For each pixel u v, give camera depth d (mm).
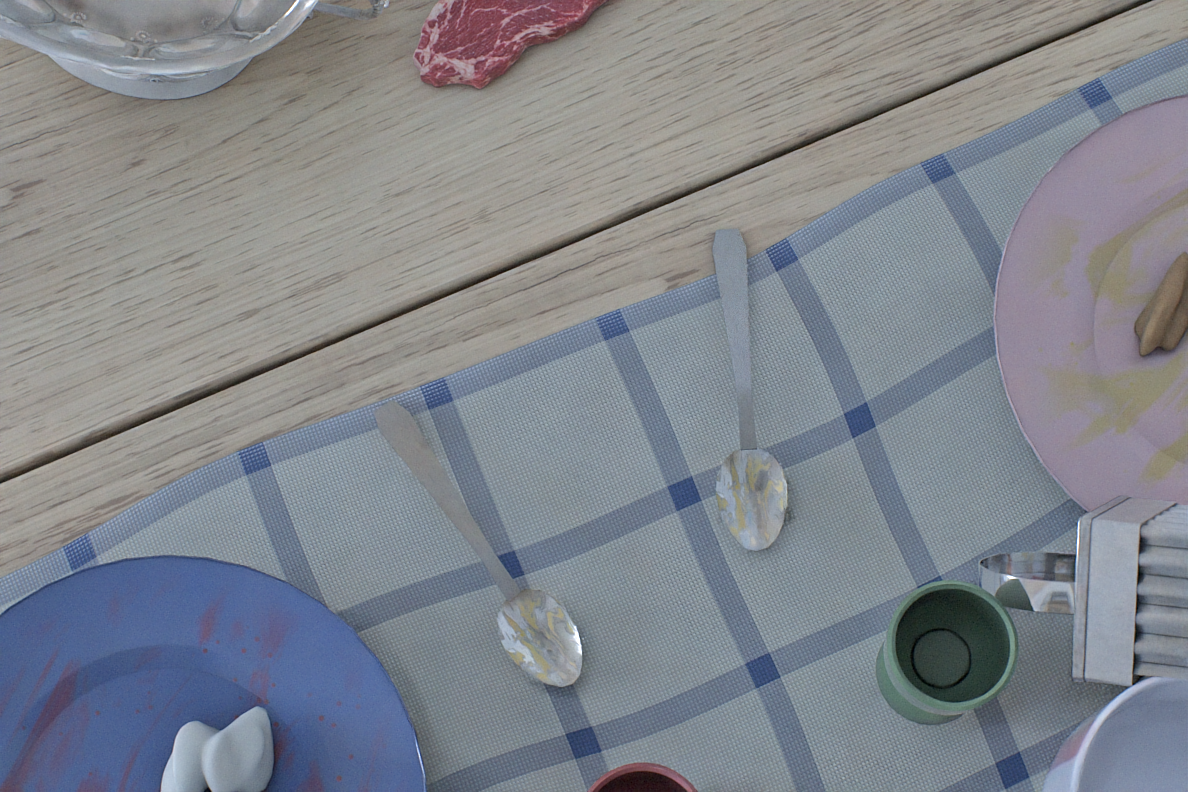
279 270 1024
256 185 1034
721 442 1007
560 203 1033
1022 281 1009
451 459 1004
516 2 1046
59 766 965
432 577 991
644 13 1055
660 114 1044
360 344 1016
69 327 1017
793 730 978
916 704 933
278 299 1021
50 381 1011
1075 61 1051
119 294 1021
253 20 1012
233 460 1003
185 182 1034
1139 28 1056
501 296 1022
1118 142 1024
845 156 1039
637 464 1004
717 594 991
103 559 992
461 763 973
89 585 972
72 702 971
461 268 1025
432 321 1019
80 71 1044
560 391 1011
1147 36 1055
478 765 973
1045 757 976
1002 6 1058
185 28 1015
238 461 1002
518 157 1038
